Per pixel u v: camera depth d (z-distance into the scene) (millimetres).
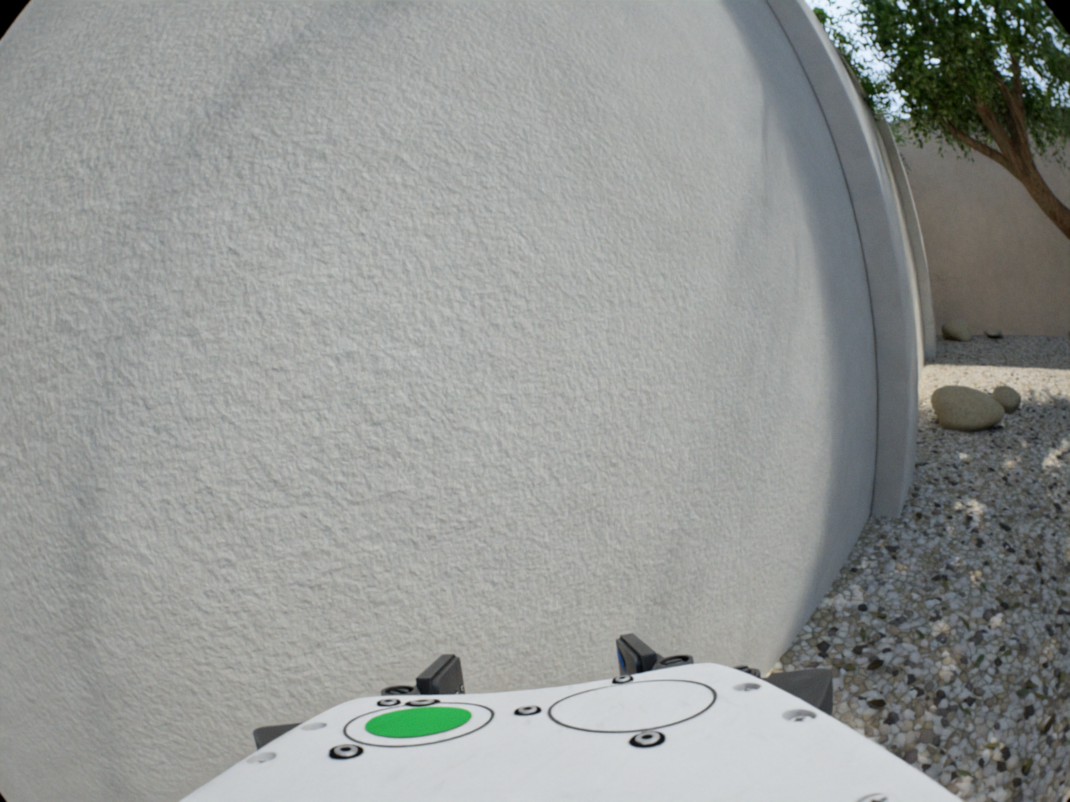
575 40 229
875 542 692
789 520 443
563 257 233
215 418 140
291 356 158
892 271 633
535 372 227
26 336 73
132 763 84
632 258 264
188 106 107
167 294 122
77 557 94
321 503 168
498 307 212
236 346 143
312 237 157
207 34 96
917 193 2403
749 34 426
